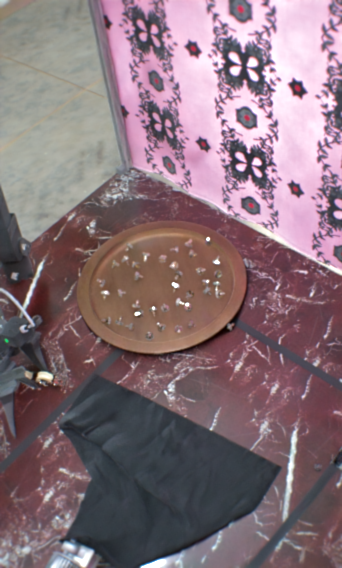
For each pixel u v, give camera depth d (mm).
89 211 1559
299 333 1281
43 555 1051
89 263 1433
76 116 3255
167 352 1267
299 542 1023
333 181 1204
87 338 1328
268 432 1157
